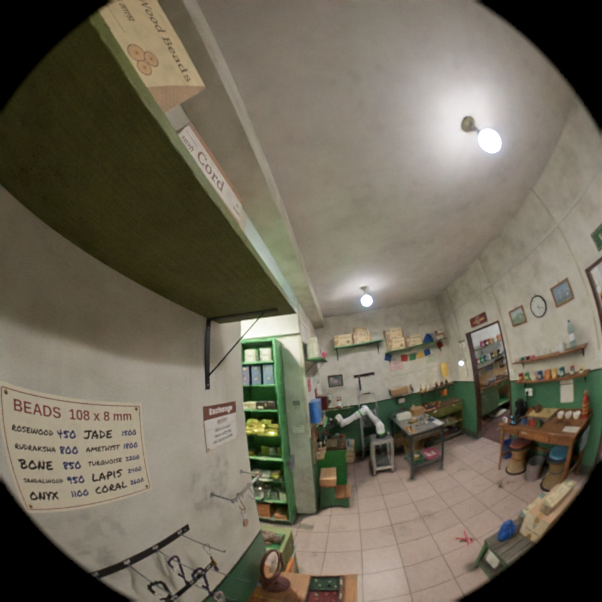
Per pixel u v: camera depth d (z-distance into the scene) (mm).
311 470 1640
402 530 723
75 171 92
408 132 754
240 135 638
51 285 142
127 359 283
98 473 113
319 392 3209
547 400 641
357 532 892
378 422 2603
